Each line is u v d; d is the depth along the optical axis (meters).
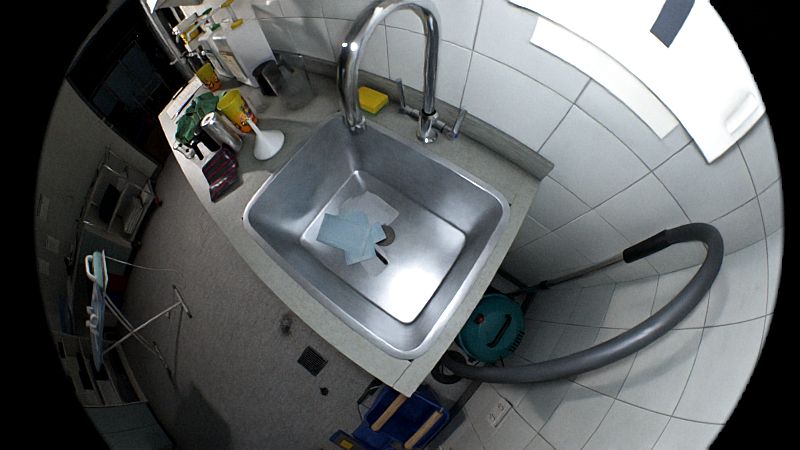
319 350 1.163
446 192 0.582
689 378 0.117
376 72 0.514
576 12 0.099
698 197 0.180
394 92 0.526
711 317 0.136
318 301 0.405
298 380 1.095
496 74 0.343
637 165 0.272
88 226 0.582
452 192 0.564
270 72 0.518
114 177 0.978
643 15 0.051
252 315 1.215
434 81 0.354
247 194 0.481
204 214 1.444
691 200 0.199
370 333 0.387
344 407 1.049
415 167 0.571
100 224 0.796
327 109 0.557
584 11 0.092
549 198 0.530
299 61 0.597
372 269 0.677
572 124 0.324
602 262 0.478
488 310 0.909
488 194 0.477
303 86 0.598
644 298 0.406
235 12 0.456
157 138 1.865
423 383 1.104
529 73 0.299
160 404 0.810
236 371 1.080
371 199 0.743
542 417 0.478
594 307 0.625
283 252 0.476
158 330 1.101
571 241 0.602
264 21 0.476
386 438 0.977
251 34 0.442
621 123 0.245
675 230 0.244
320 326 0.392
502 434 0.562
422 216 0.737
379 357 0.374
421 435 0.757
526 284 1.169
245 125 0.522
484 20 0.258
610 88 0.177
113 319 0.943
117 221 1.133
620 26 0.079
